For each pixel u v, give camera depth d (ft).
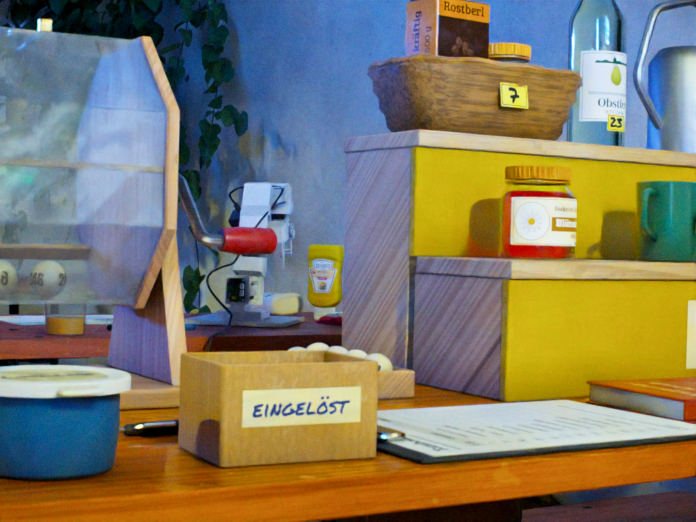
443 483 2.749
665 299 4.288
